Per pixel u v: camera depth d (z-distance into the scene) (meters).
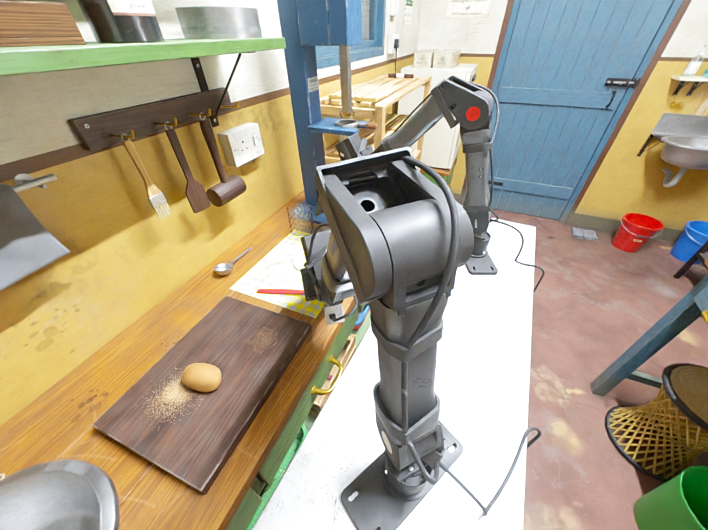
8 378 0.484
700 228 2.121
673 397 0.969
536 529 1.002
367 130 1.429
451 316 0.640
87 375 0.557
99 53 0.341
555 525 1.010
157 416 0.477
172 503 0.406
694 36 1.664
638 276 2.007
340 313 0.551
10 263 0.411
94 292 0.572
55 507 0.388
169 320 0.661
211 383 0.493
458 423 0.468
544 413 1.302
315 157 0.925
